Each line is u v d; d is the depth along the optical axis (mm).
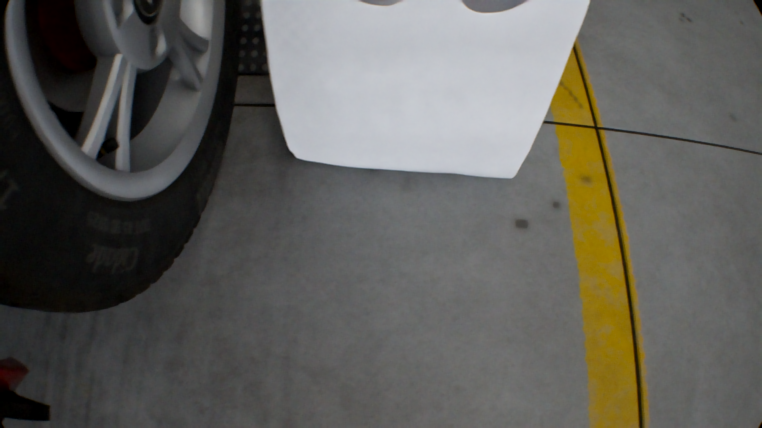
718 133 673
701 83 726
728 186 624
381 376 490
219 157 552
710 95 714
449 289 537
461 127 485
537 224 579
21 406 215
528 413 475
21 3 185
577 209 592
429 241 564
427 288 537
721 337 514
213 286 527
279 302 523
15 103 196
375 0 439
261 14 668
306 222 569
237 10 556
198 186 486
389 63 411
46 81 309
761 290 545
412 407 476
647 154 640
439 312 525
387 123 486
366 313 521
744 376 488
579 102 677
